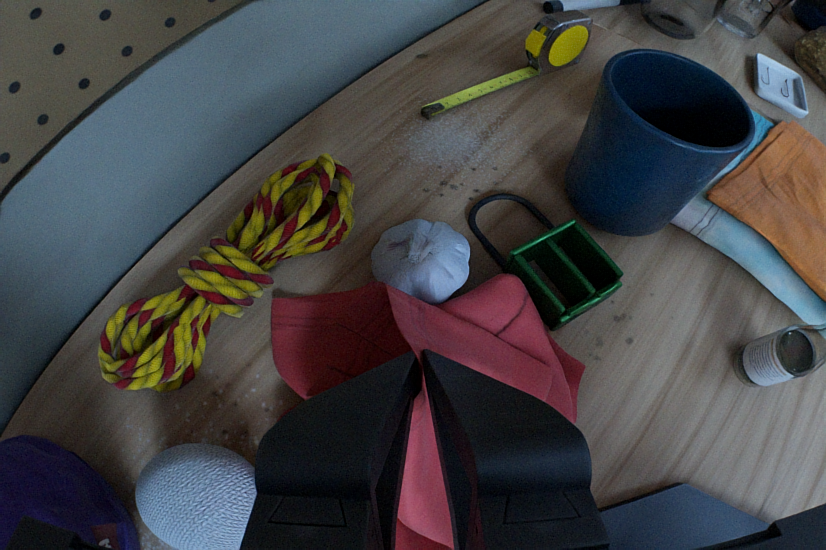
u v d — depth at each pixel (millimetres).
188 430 216
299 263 253
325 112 299
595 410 225
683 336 240
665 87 207
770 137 290
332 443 70
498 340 210
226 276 214
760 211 250
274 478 66
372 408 87
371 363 212
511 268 237
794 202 262
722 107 190
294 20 239
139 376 202
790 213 251
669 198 203
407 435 120
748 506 202
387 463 107
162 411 219
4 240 167
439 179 277
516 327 214
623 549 188
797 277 244
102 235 230
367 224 264
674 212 223
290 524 61
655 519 194
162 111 211
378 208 268
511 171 280
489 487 67
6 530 96
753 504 202
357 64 321
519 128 295
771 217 248
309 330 233
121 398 220
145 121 206
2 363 201
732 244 245
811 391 227
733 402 225
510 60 324
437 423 118
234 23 206
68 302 233
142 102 196
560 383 209
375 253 225
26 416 211
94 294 251
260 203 236
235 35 213
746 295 251
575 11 277
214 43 206
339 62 303
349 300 242
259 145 301
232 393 225
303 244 241
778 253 250
